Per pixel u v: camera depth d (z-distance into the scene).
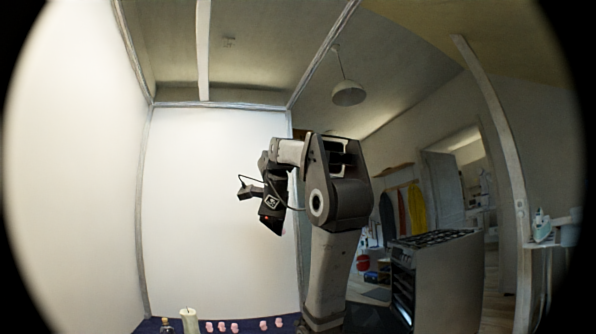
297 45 1.696
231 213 0.704
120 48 0.363
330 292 0.286
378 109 2.892
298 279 0.696
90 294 0.228
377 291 2.638
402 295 1.635
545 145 0.935
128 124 0.515
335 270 0.284
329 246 0.269
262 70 1.996
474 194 4.129
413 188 2.712
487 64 1.296
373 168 3.760
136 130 0.586
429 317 0.993
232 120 0.804
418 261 1.145
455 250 1.097
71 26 0.161
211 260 0.632
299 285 0.679
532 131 1.068
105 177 0.383
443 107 2.248
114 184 0.433
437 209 2.482
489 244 2.938
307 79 0.687
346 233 0.274
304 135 2.552
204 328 0.480
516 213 0.713
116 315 0.295
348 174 0.332
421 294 1.068
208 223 0.668
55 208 0.185
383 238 3.257
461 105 1.961
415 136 2.785
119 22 0.305
